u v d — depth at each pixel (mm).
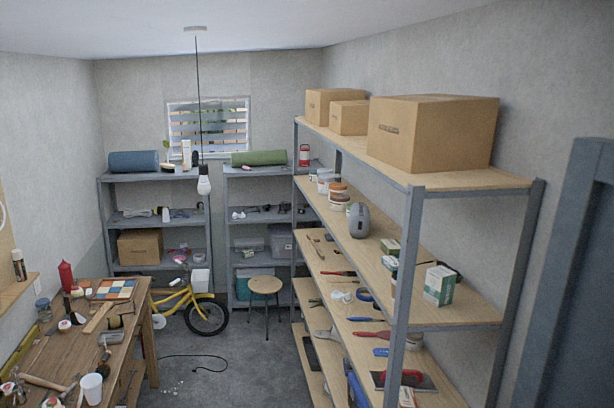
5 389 1703
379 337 1831
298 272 4060
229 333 3492
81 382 1645
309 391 2698
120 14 1088
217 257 4030
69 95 2911
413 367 1645
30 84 2323
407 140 1233
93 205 3344
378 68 2186
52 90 2622
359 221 1800
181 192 3824
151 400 2807
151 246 3624
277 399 2757
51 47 1995
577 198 755
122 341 2045
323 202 2378
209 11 1118
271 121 3591
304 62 3426
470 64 1378
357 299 2151
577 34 966
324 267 2518
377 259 1642
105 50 2402
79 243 2992
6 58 2073
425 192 1091
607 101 897
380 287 1434
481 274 1360
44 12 995
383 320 1953
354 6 1165
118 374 1823
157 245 3620
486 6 1286
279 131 3618
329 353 2393
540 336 857
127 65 3472
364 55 2391
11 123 2097
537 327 864
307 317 2755
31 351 2003
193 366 3117
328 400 2600
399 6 1214
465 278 1453
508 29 1193
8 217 2008
